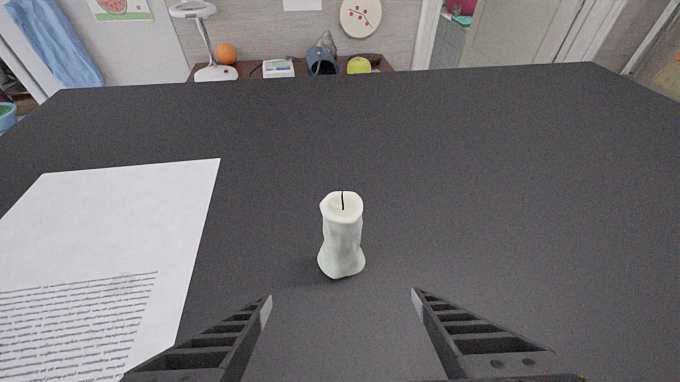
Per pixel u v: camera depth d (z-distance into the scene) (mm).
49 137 567
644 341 307
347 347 298
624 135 604
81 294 335
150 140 565
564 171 514
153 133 583
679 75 1355
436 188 477
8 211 426
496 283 354
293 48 1192
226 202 446
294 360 289
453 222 424
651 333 313
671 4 1256
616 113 673
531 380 102
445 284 352
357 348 298
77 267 360
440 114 657
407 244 394
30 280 347
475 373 104
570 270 368
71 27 1101
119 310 322
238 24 1096
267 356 291
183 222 416
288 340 302
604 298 342
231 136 579
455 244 395
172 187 468
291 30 1144
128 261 368
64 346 295
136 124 607
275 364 286
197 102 681
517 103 703
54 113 634
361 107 676
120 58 1221
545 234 410
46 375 276
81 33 1137
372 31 1180
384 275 359
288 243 392
